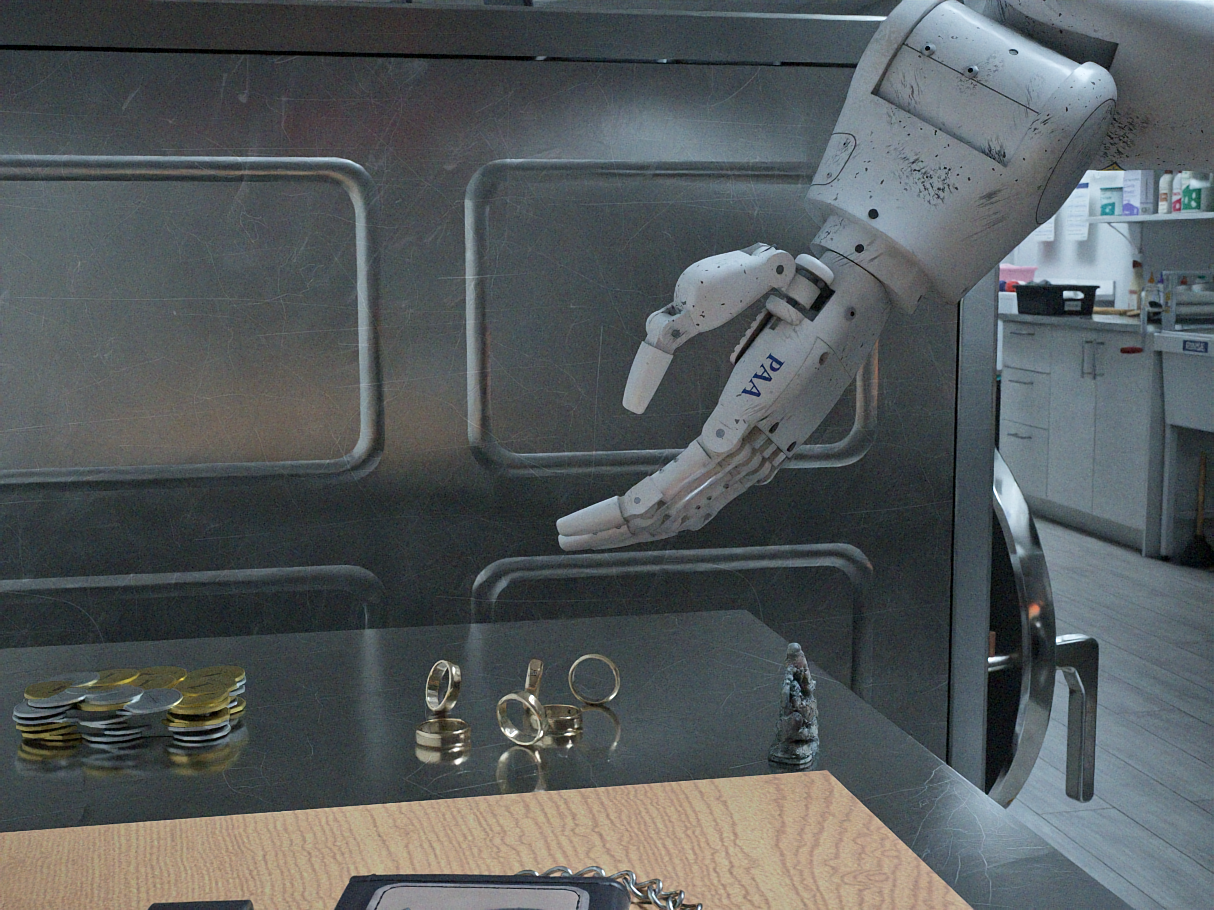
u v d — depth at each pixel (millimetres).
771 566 1186
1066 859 505
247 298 1082
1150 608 5156
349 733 640
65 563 1079
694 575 1175
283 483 1103
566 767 597
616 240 1131
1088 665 1464
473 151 1102
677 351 1150
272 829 526
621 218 1129
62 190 1048
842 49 1145
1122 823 3227
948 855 509
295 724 653
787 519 1185
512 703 682
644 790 563
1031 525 1439
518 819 535
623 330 1140
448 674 729
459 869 492
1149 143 690
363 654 766
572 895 430
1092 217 7487
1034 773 3537
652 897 461
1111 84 646
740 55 1130
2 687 710
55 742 630
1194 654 4569
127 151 1054
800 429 685
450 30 1086
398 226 1097
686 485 653
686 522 697
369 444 1109
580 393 1139
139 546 1088
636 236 1133
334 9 1068
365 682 716
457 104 1095
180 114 1058
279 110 1071
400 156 1092
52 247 1052
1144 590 5429
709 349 1155
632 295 1138
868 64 660
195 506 1093
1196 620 4987
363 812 542
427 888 435
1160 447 5972
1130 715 3974
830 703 680
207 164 1063
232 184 1071
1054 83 636
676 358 1151
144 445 1080
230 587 1102
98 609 1088
